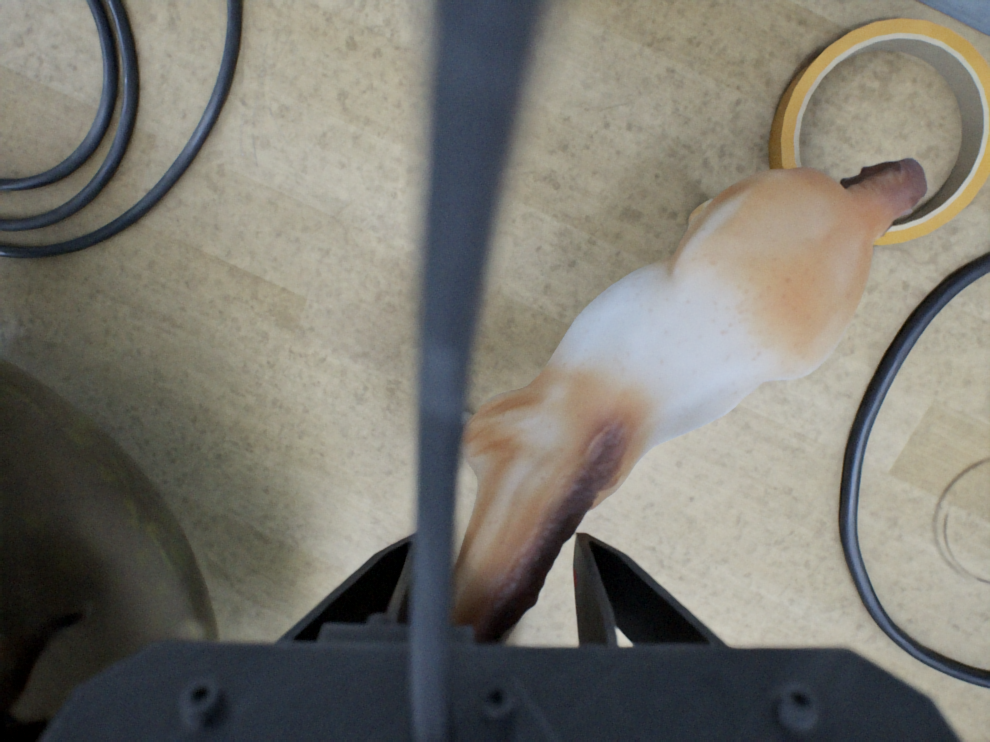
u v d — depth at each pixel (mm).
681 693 70
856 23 233
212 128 256
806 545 273
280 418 278
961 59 222
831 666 72
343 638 81
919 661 275
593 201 252
